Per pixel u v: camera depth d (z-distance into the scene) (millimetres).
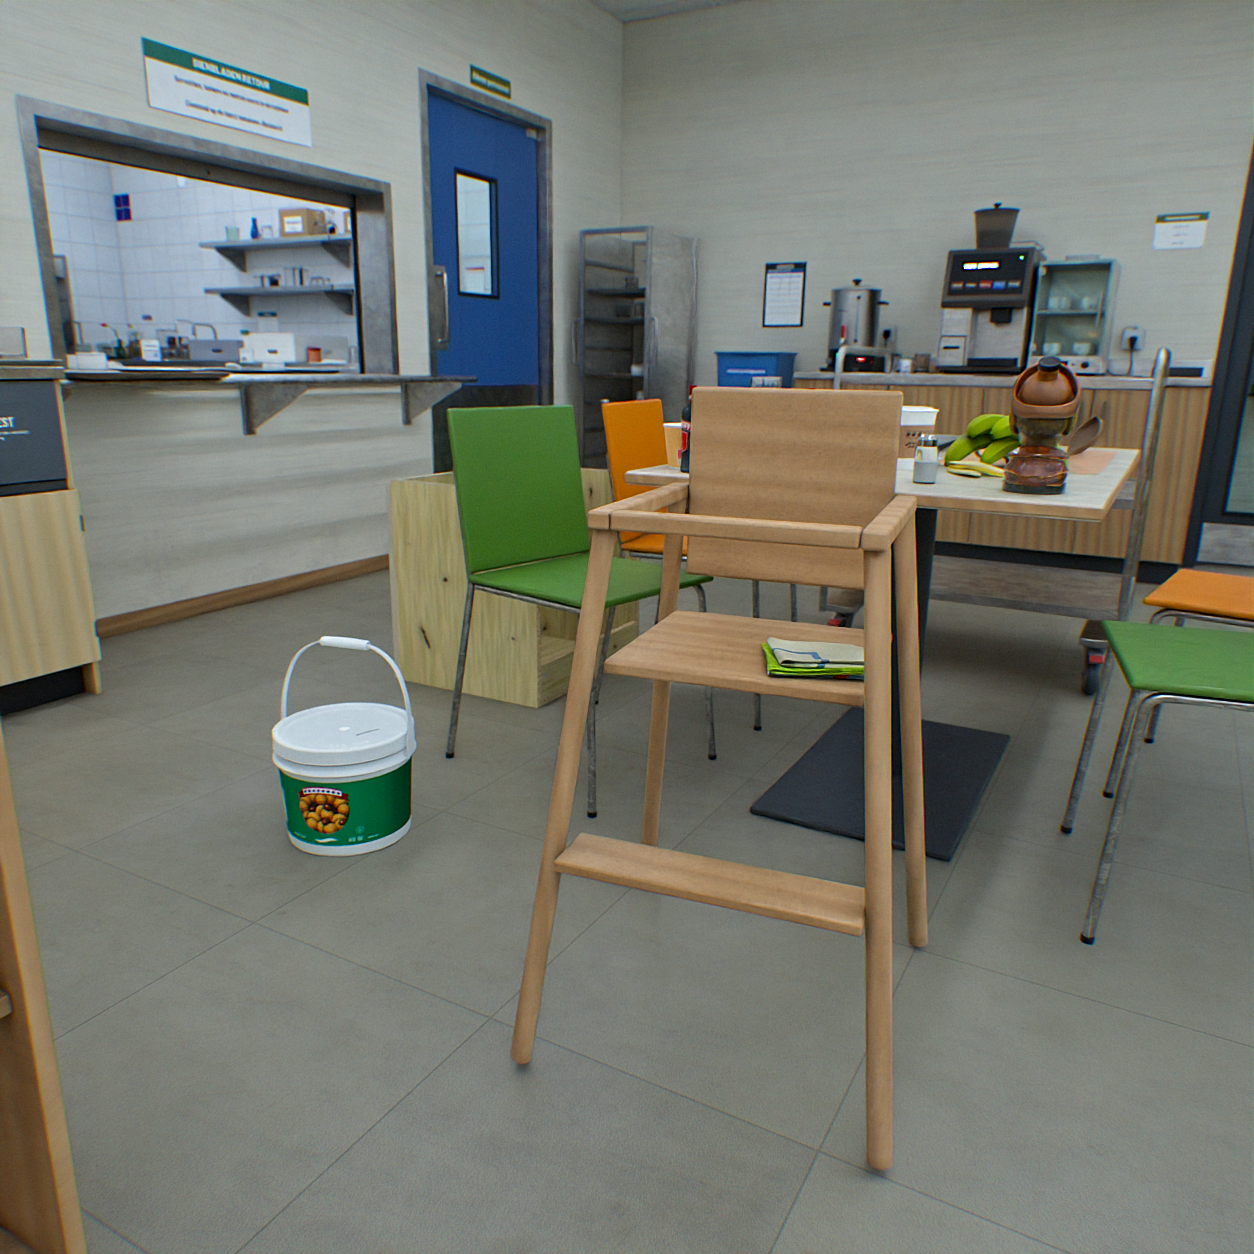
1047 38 4611
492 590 2184
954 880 1842
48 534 2577
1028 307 4501
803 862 1901
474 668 2804
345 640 1917
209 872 1834
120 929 1648
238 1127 1229
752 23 5244
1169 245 4555
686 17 5407
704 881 1207
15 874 785
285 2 3620
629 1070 1336
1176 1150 1215
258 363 6636
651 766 1664
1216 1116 1271
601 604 1225
